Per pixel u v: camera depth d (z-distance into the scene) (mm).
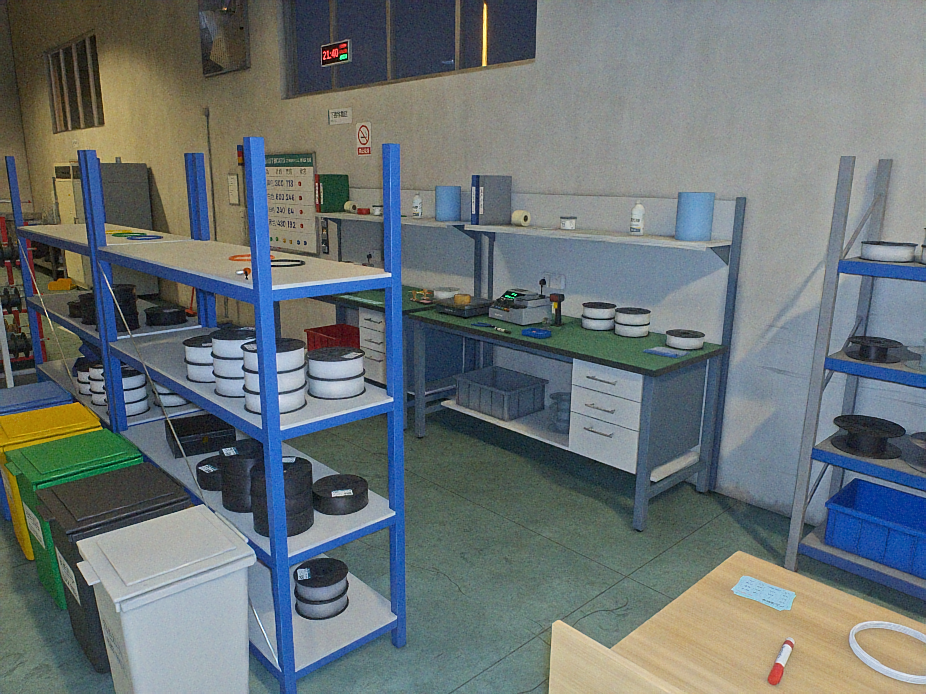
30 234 3801
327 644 2368
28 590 2886
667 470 3623
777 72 3281
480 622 2720
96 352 4054
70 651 2520
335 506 2384
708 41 3498
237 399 2285
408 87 5212
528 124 4432
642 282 3982
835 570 3103
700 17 3508
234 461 2355
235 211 7618
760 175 3419
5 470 3045
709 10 3468
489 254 4828
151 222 9363
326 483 2489
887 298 3096
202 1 7424
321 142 6177
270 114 6743
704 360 3658
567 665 1124
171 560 2025
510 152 4581
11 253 5056
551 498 3783
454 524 3489
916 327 3031
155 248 2888
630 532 3426
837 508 2957
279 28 6423
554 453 4403
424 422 4618
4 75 13513
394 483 2399
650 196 3882
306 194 6462
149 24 8515
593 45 3990
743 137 3449
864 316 3127
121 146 9913
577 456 4359
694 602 1430
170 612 1977
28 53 12748
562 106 4218
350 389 2311
